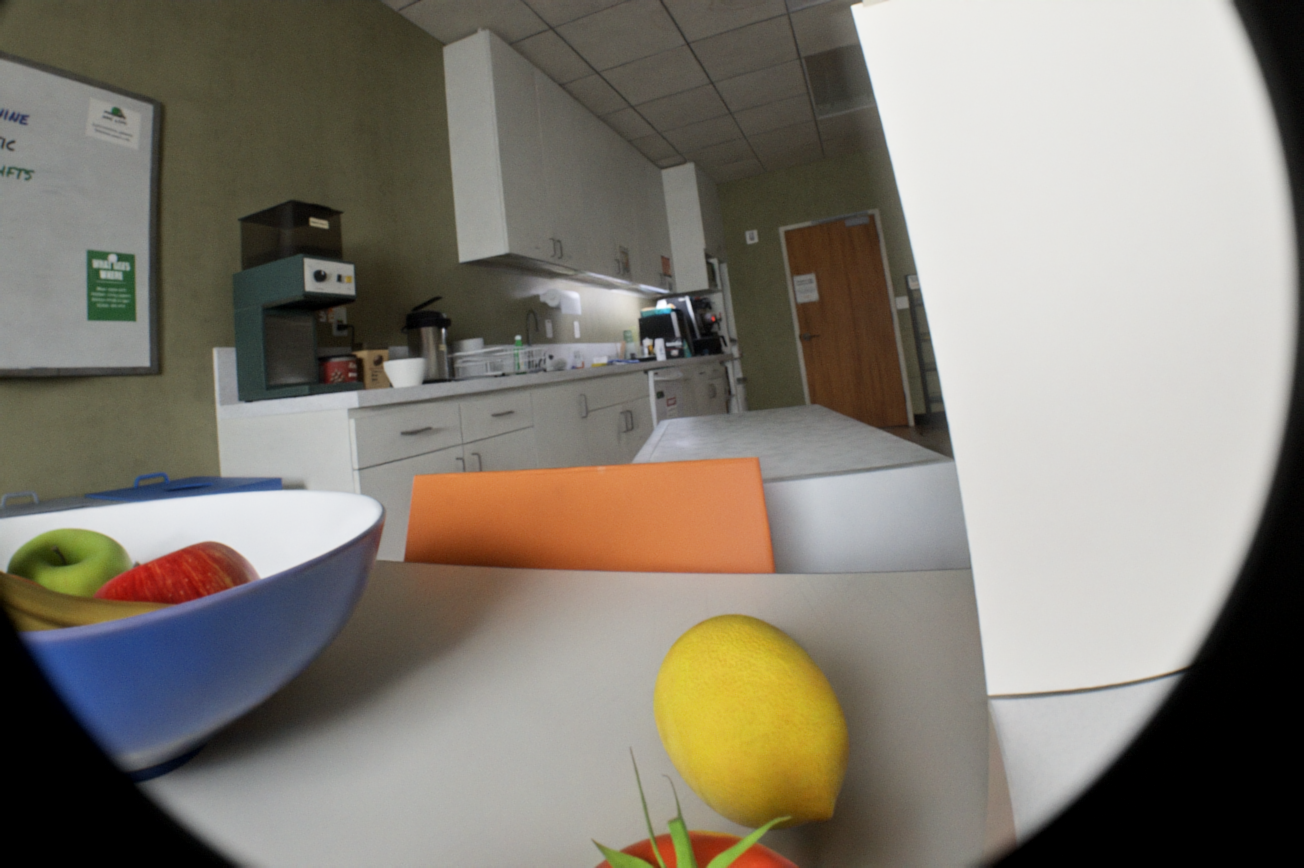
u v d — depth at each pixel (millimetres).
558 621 356
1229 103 134
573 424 2651
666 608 358
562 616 364
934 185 163
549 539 513
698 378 4666
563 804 189
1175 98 142
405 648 333
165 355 1661
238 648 169
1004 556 119
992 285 144
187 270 1766
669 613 350
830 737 159
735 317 6384
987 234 150
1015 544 119
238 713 181
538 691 273
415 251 2787
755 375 6258
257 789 198
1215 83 138
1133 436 117
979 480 127
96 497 1325
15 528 295
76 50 1494
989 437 130
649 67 3805
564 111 3871
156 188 1685
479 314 3177
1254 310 114
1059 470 121
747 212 6412
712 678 176
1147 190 137
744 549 447
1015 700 106
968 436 132
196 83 1864
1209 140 133
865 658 264
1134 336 125
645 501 492
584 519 508
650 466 501
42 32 1395
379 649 334
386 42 2806
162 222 1708
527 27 3200
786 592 358
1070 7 168
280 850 162
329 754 226
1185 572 101
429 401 1850
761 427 1011
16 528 296
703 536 463
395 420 1677
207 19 1921
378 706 267
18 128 1324
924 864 135
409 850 167
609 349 4649
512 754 222
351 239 2433
